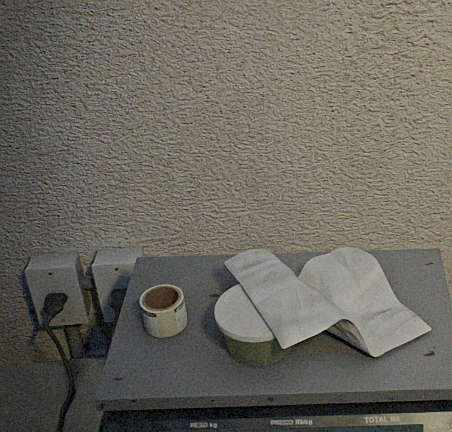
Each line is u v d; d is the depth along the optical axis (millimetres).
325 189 1277
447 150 1258
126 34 1110
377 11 1125
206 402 935
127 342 1003
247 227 1303
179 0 1091
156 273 1113
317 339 1003
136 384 945
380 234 1334
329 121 1212
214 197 1266
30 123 1169
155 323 995
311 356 979
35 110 1159
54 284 1273
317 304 947
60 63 1124
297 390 935
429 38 1154
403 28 1142
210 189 1257
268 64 1153
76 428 1166
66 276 1267
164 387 941
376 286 1053
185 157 1223
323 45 1145
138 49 1123
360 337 950
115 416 941
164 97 1166
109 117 1175
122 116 1176
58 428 1158
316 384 942
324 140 1229
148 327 1005
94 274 1270
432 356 977
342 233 1326
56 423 1174
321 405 951
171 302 1036
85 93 1152
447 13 1136
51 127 1175
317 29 1131
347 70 1169
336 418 937
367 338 996
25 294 1335
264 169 1247
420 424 934
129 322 1033
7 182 1218
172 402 933
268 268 1011
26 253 1291
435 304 1054
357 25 1133
